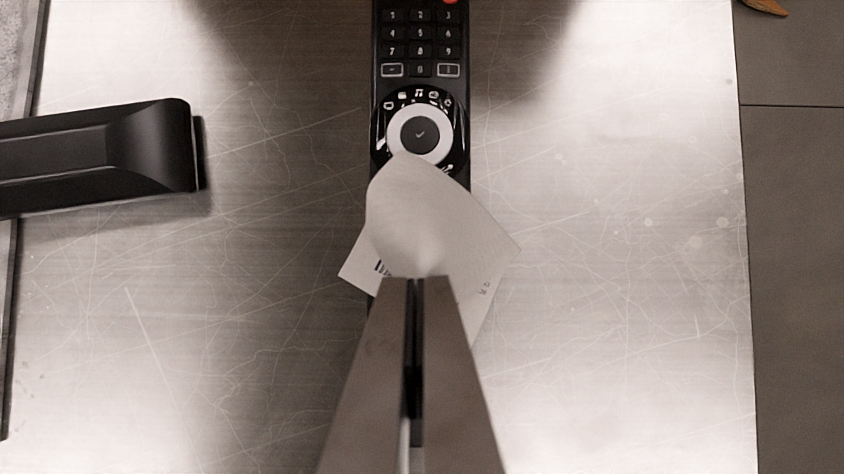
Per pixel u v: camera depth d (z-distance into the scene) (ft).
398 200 0.587
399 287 0.458
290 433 0.767
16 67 0.815
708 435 0.765
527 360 0.778
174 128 0.771
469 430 0.327
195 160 0.790
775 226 3.819
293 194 0.806
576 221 0.800
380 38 0.763
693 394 0.772
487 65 0.828
